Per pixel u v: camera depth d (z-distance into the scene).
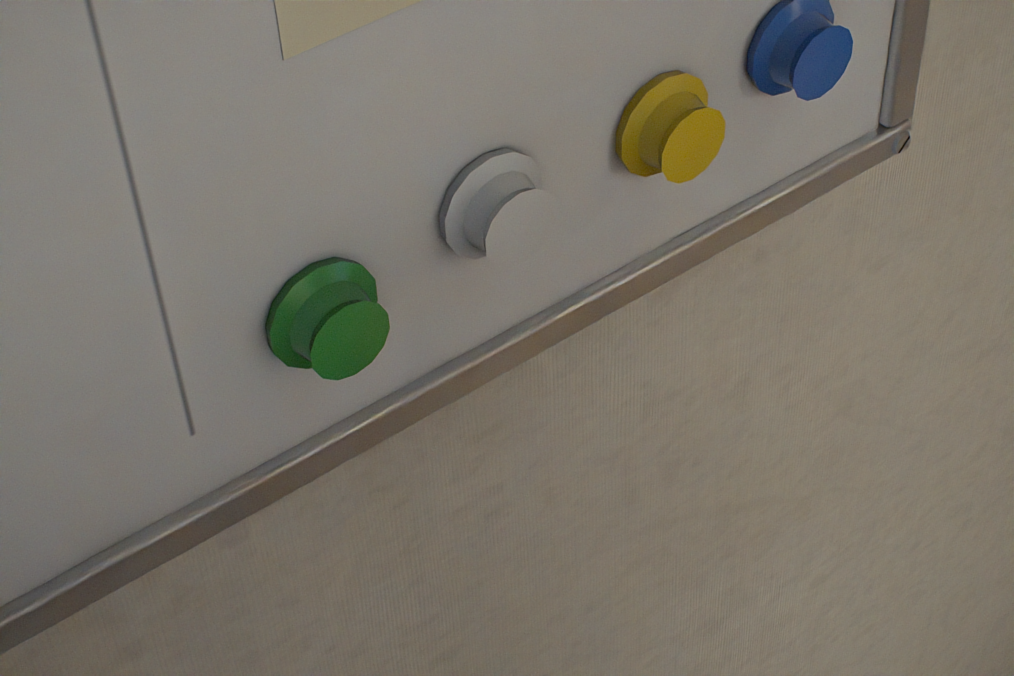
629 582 0.632
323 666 0.540
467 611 0.574
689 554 0.648
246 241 0.408
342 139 0.409
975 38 0.574
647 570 0.635
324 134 0.404
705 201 0.515
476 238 0.443
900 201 0.602
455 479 0.528
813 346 0.620
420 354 0.471
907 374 0.679
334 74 0.396
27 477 0.406
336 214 0.421
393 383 0.471
